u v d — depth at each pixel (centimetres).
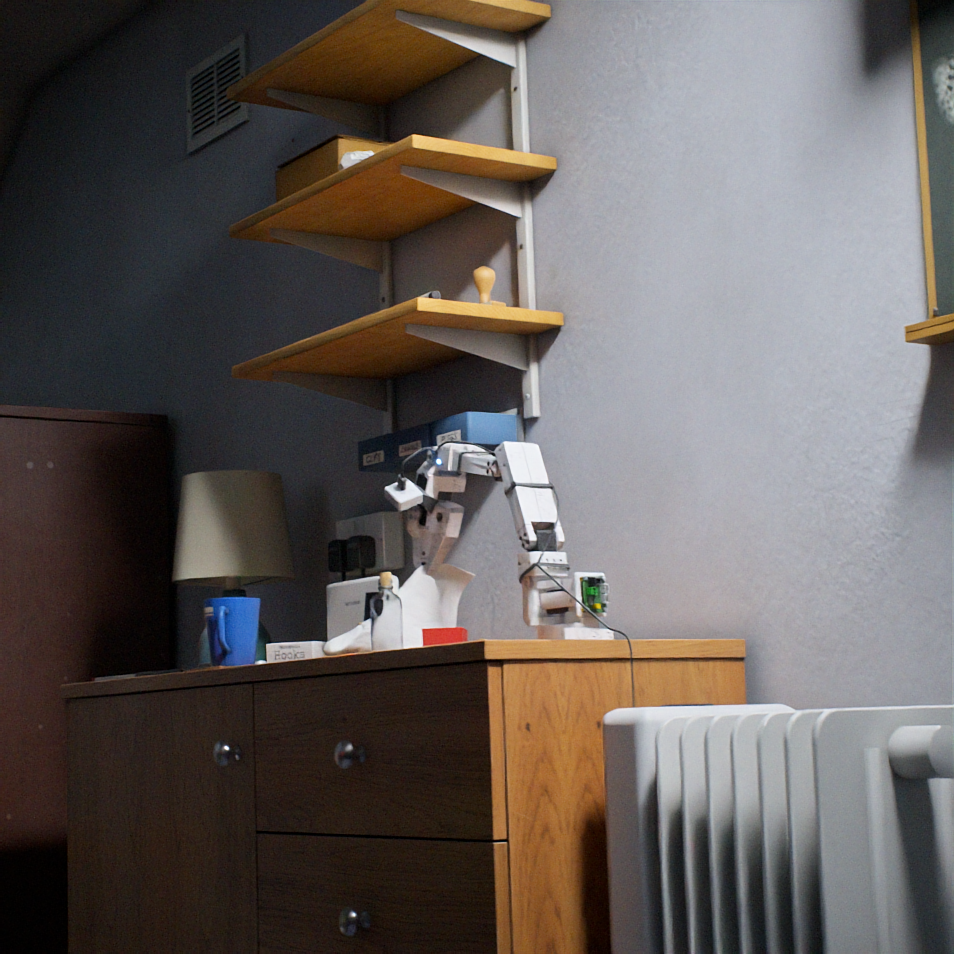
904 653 223.8
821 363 236.7
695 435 255.2
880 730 198.2
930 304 221.1
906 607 223.8
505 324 277.3
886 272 228.5
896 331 226.8
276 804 261.3
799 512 238.8
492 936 219.4
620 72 271.4
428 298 267.5
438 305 268.1
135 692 299.6
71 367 426.1
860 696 229.1
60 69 436.8
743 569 246.6
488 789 221.2
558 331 280.8
